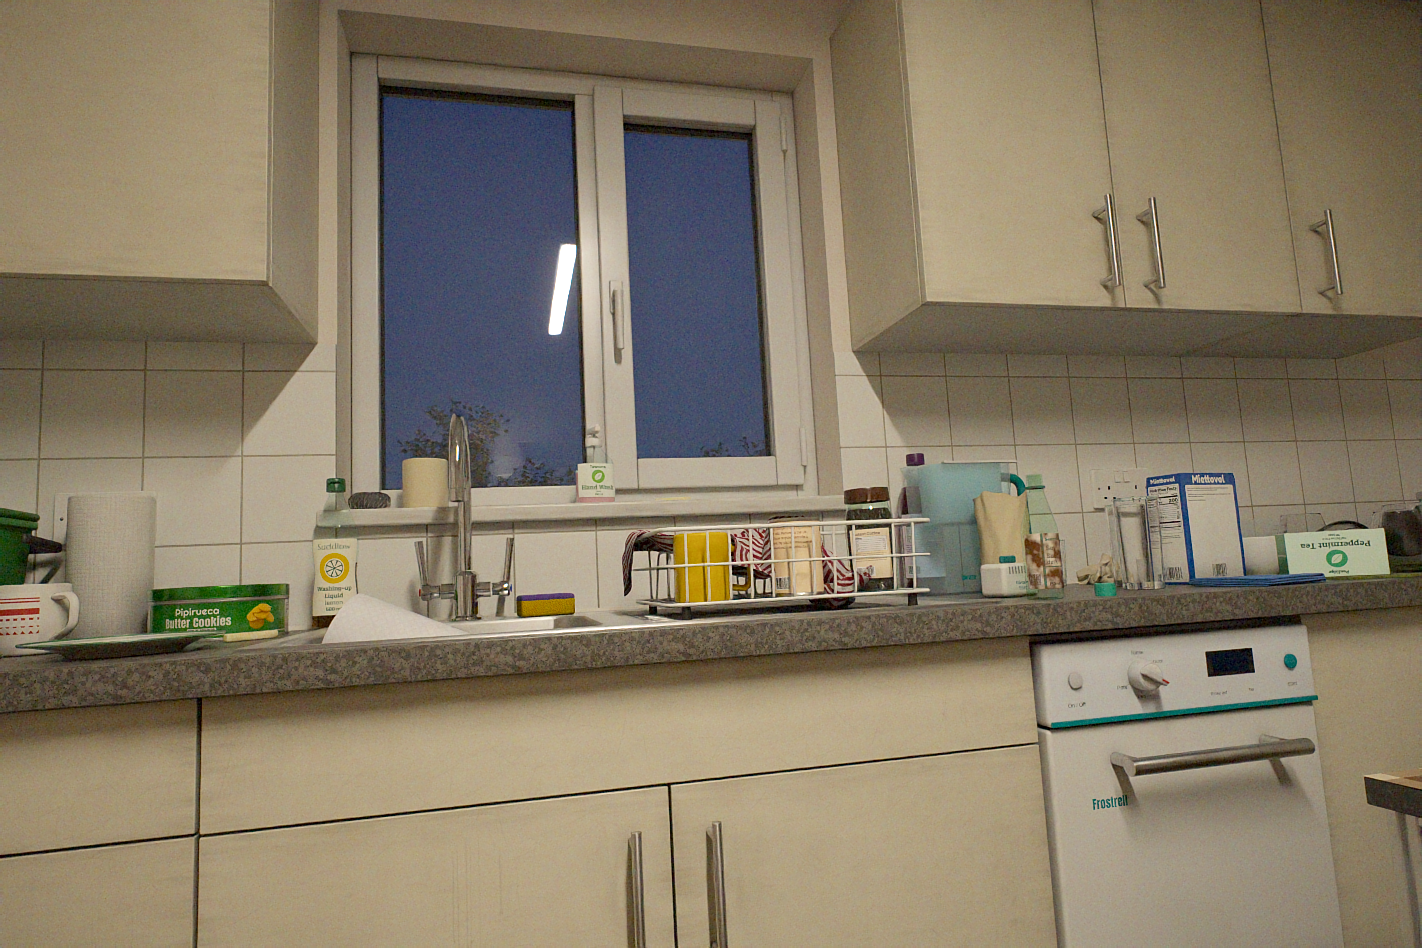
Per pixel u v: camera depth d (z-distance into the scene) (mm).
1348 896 1182
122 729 859
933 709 1070
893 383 1730
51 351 1376
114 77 1156
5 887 820
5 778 831
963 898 1048
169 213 1151
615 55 1743
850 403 1701
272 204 1204
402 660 893
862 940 1012
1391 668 1249
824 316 1754
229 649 967
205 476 1407
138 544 1275
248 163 1183
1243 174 1609
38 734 842
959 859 1053
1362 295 1642
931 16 1485
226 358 1437
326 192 1516
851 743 1039
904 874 1034
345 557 1363
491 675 912
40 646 884
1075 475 1805
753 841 996
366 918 890
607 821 960
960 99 1478
